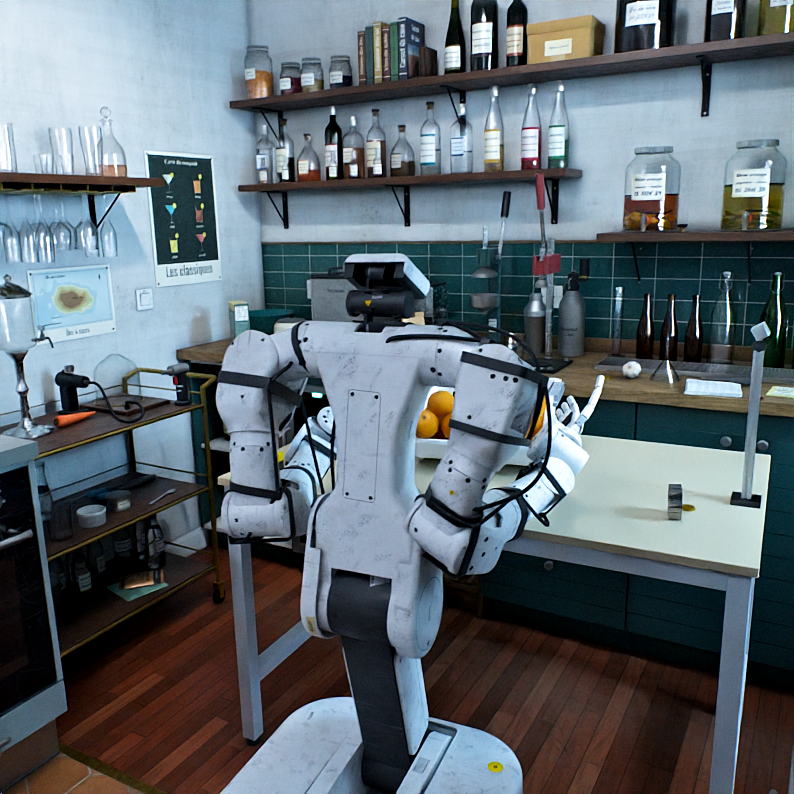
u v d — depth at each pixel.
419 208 3.125
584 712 2.215
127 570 2.830
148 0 2.867
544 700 2.274
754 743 2.070
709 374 2.375
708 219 2.599
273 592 2.973
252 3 3.316
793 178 2.450
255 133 3.451
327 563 1.350
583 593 2.495
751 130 2.480
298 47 3.248
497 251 2.807
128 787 1.964
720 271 2.607
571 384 2.339
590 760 2.020
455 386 1.194
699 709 2.216
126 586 2.674
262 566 3.198
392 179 2.937
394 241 3.202
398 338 1.254
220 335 3.379
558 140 2.688
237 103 3.198
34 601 1.912
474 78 2.675
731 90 2.485
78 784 1.979
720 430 2.177
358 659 1.390
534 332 2.827
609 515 1.633
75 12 2.605
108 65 2.740
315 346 1.318
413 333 1.258
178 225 3.098
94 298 2.777
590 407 1.590
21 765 1.998
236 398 1.338
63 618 2.496
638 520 1.603
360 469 1.304
